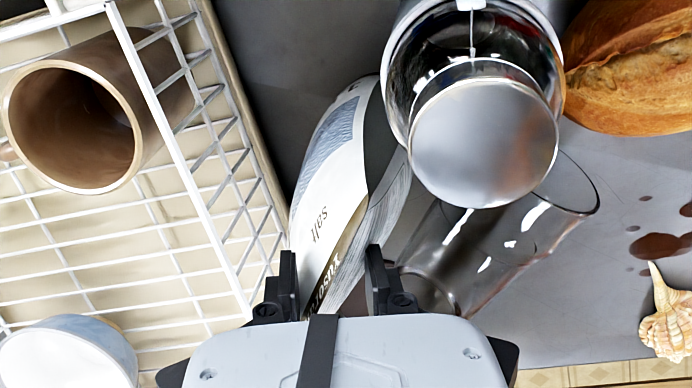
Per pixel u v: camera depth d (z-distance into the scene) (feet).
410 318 0.657
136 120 1.001
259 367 0.593
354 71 1.295
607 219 1.388
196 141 1.420
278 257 1.557
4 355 1.529
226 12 1.270
